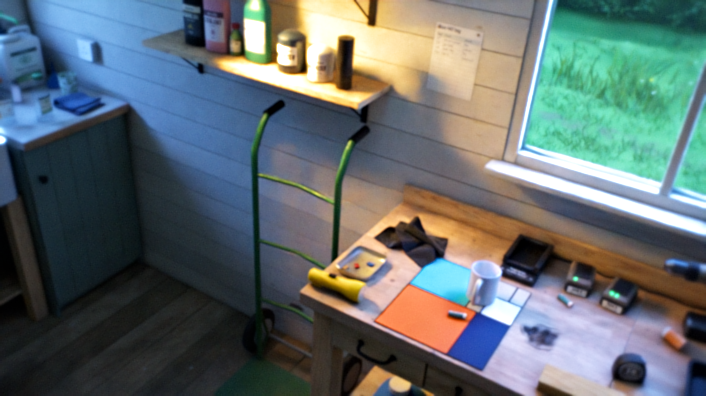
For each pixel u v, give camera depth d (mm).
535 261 1924
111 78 2855
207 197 2832
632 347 1656
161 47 2302
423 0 1900
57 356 2753
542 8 1729
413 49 1984
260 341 2722
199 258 3054
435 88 1997
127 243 3152
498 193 2030
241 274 2927
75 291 2967
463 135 2013
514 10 1767
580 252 1938
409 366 1715
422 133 2092
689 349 1659
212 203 2830
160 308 3045
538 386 1510
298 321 2843
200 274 3103
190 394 2608
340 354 1938
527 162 1937
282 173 2517
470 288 1766
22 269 2773
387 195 2277
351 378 2586
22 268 2769
